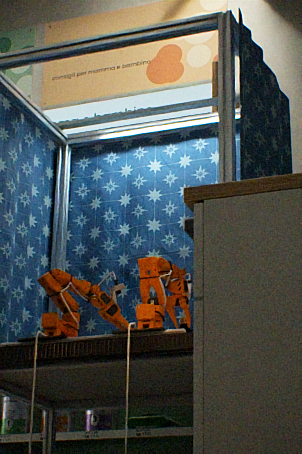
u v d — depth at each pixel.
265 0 4.334
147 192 3.599
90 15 4.637
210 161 3.556
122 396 3.284
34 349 2.747
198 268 1.764
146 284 2.853
